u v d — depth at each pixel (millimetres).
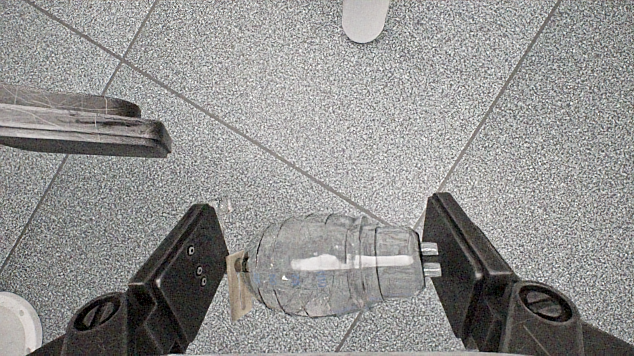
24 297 392
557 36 344
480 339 69
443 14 353
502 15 348
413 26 355
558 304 58
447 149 353
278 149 367
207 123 374
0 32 394
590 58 341
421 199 355
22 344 377
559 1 343
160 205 378
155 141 73
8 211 393
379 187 358
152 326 69
